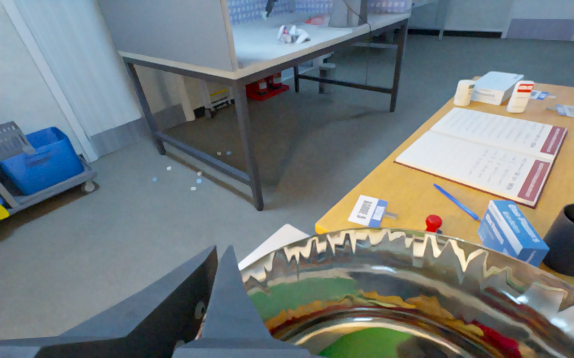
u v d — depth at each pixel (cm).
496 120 88.7
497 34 500.8
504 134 81.5
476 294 15.1
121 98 255.3
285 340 18.7
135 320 7.3
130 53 192.7
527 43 457.4
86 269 154.5
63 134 201.8
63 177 199.5
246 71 134.5
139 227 178.4
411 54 461.3
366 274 17.0
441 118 95.6
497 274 14.2
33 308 137.6
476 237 53.9
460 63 400.2
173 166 235.6
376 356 19.0
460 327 16.0
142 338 7.3
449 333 17.7
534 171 66.7
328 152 233.3
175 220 180.9
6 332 128.7
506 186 63.3
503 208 48.2
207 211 185.5
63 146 192.6
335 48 180.5
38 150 183.3
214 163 190.4
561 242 44.6
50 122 224.0
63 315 133.2
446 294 15.9
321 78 322.8
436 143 80.6
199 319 10.5
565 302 12.5
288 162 225.9
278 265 15.5
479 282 14.8
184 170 229.1
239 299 8.1
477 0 497.2
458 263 15.2
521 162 70.0
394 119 272.9
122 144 269.1
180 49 148.8
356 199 65.6
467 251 14.8
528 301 13.6
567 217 47.4
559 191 62.2
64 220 190.1
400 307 17.3
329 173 209.0
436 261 15.7
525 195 60.4
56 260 161.6
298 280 16.3
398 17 225.1
